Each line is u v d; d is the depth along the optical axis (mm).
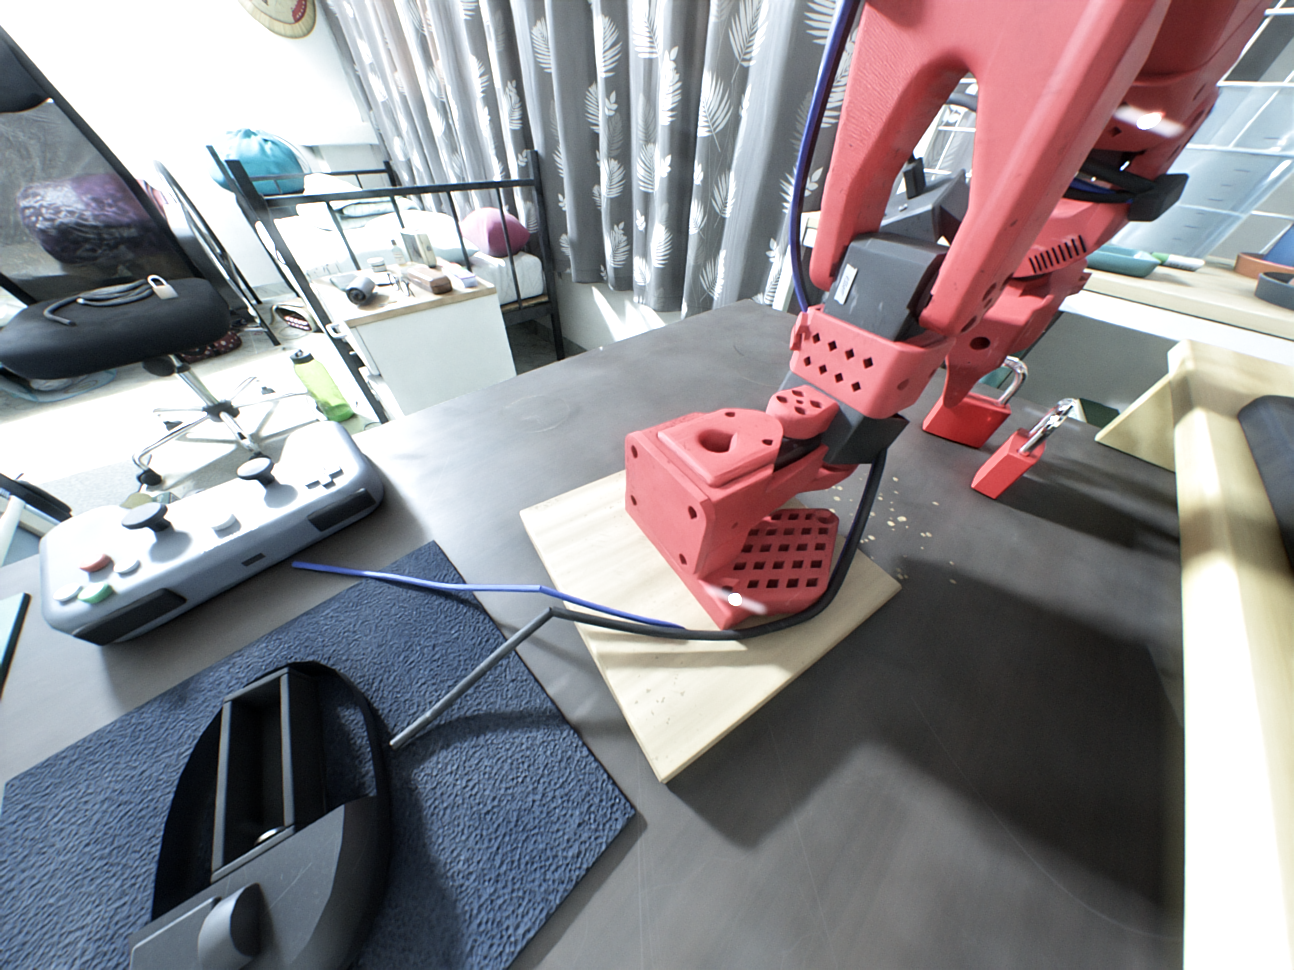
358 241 1205
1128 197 135
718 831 122
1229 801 67
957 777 134
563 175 1200
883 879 114
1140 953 103
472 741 136
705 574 153
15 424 1427
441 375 1047
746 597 148
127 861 107
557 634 169
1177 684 159
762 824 124
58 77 1595
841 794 130
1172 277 313
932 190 207
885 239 117
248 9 1704
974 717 149
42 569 154
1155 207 132
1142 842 121
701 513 112
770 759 137
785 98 697
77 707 138
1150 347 567
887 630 175
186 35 1756
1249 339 257
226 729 119
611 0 848
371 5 1520
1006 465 225
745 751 139
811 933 106
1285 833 60
